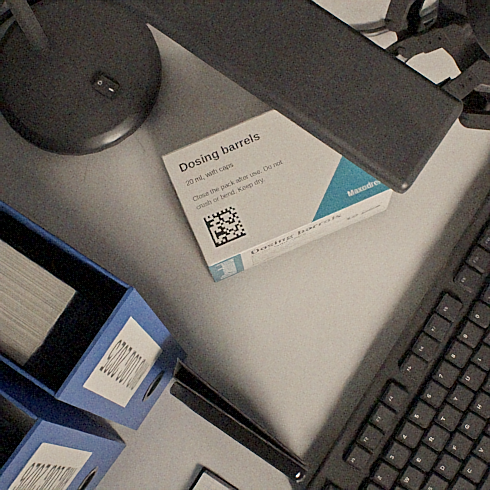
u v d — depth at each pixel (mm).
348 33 610
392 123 603
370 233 975
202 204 915
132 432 948
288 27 609
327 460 914
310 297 965
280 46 607
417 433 912
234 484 935
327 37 609
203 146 926
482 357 924
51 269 982
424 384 926
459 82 706
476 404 917
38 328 660
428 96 606
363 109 604
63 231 989
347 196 911
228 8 609
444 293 939
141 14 611
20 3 903
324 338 957
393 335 955
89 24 1005
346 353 953
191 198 917
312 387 949
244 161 921
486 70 680
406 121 604
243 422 945
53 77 995
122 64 996
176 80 1014
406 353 930
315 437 940
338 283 967
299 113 602
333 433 940
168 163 924
